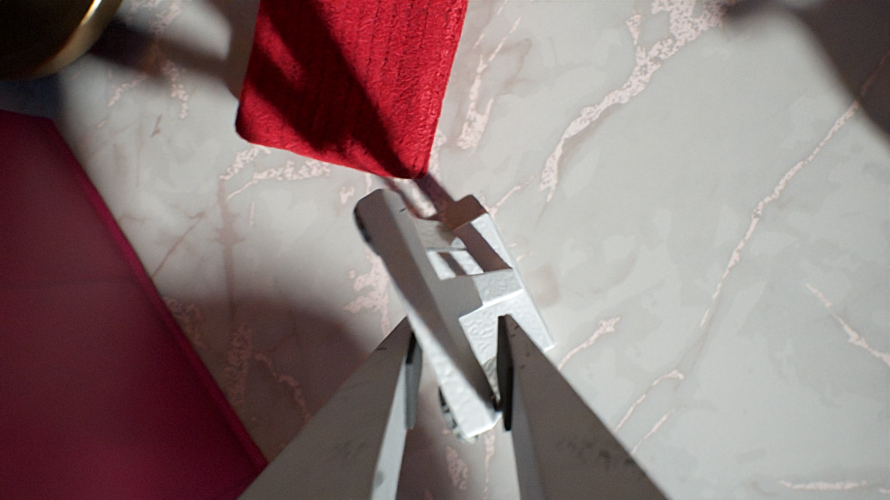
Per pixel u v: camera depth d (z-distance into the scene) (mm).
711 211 213
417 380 139
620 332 225
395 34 223
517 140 239
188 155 303
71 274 273
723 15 211
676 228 217
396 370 119
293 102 241
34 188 291
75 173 326
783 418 204
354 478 82
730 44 211
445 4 218
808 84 202
